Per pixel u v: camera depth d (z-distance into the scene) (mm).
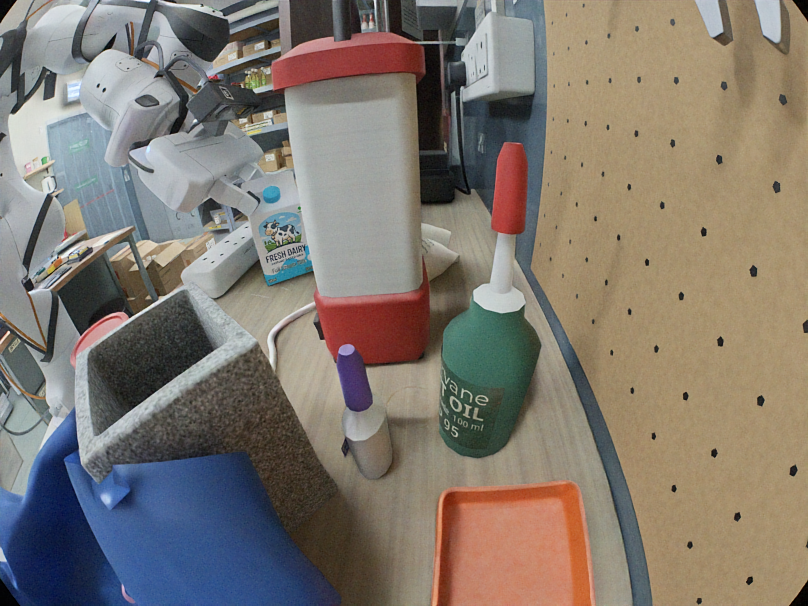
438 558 94
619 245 119
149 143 184
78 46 108
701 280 67
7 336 361
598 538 101
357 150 140
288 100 124
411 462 156
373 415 127
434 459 156
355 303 188
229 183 243
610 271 128
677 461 67
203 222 3184
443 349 134
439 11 613
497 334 114
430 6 574
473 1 384
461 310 271
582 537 92
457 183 1009
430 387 201
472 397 123
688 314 74
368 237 167
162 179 181
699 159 58
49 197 216
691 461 60
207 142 248
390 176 149
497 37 199
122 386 85
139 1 127
